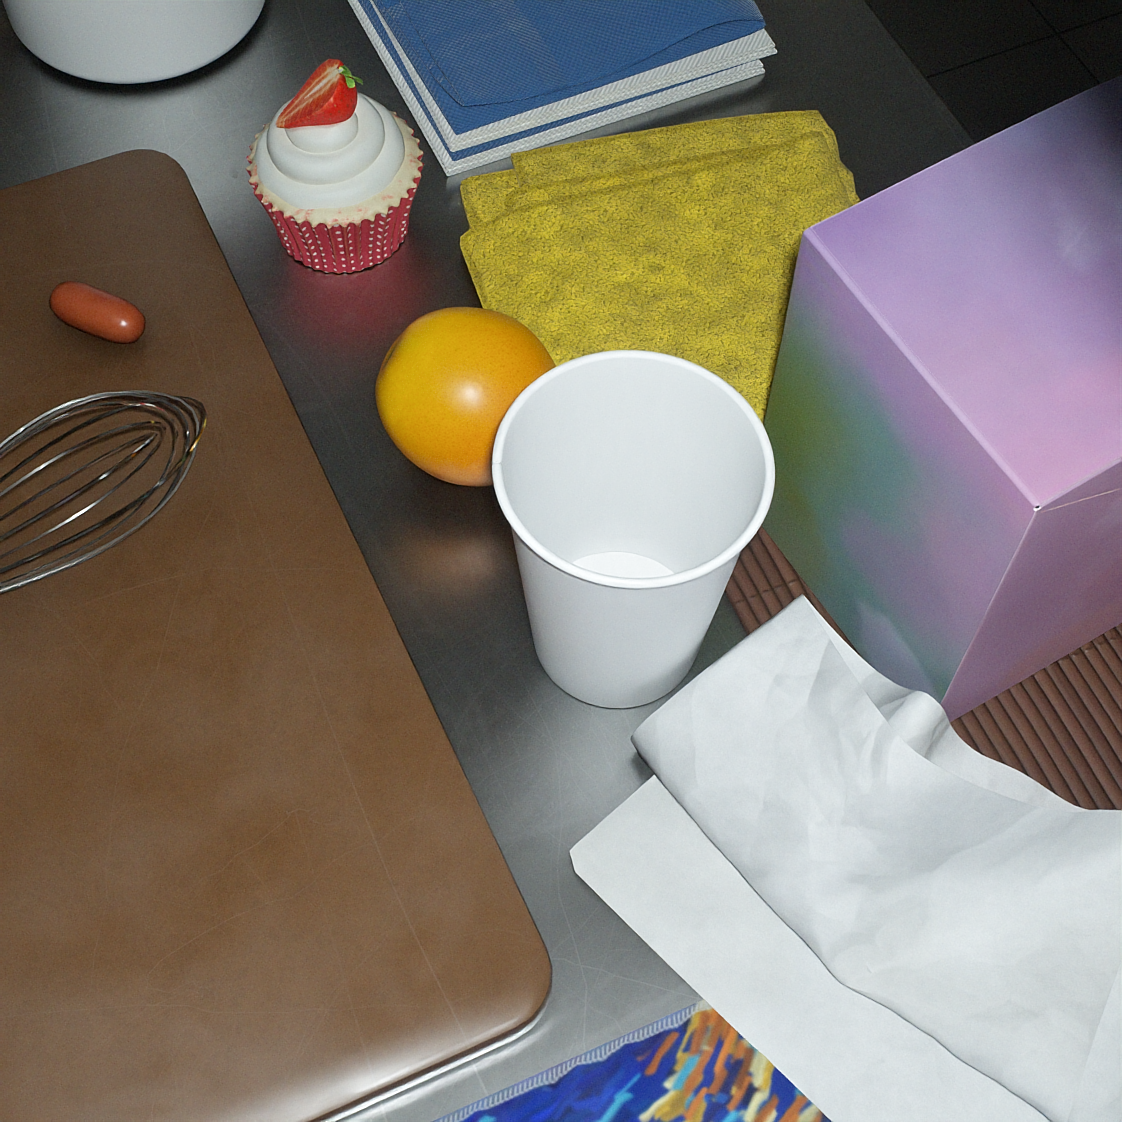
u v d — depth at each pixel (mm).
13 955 533
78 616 594
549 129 724
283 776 565
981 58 1999
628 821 571
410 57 720
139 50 721
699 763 557
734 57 732
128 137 727
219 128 730
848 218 504
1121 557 541
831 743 524
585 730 591
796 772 532
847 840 521
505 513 505
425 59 717
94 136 727
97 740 571
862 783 514
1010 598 511
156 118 732
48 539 610
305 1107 512
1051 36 2020
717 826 553
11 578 595
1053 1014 518
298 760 568
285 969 533
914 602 547
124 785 563
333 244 670
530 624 587
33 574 602
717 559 498
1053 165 512
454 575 621
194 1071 517
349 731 574
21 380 644
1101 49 2010
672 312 664
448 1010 527
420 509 635
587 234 684
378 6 736
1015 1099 525
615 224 687
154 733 572
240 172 718
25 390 642
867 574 569
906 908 537
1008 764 584
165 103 737
